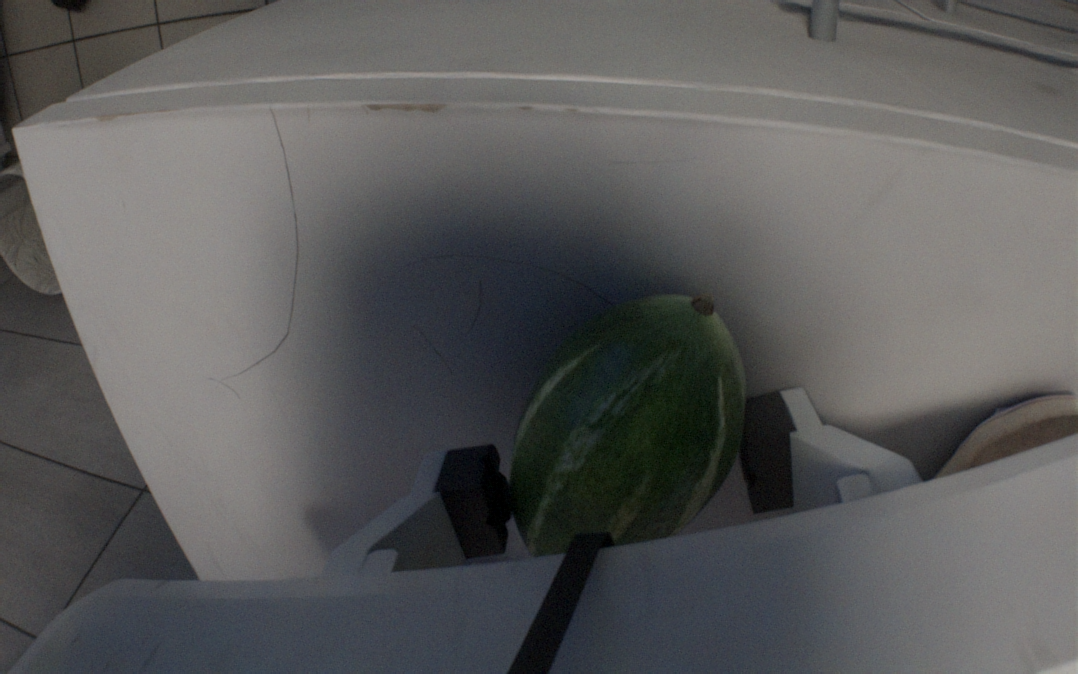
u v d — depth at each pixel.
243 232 0.147
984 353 0.127
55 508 0.592
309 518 0.202
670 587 0.083
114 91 0.157
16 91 1.016
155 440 0.198
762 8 0.215
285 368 0.167
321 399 0.171
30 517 0.578
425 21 0.192
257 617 0.094
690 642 0.074
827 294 0.128
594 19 0.187
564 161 0.124
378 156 0.130
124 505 0.605
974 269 0.118
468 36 0.170
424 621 0.087
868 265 0.123
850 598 0.072
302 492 0.195
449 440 0.169
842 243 0.122
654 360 0.106
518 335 0.148
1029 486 0.076
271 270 0.151
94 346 0.180
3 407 0.719
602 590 0.086
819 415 0.144
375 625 0.088
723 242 0.127
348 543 0.120
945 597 0.067
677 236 0.128
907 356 0.132
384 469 0.181
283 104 0.128
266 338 0.163
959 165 0.108
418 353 0.156
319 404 0.172
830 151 0.113
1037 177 0.105
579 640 0.079
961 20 0.252
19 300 0.935
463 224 0.135
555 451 0.115
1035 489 0.075
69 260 0.163
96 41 0.937
